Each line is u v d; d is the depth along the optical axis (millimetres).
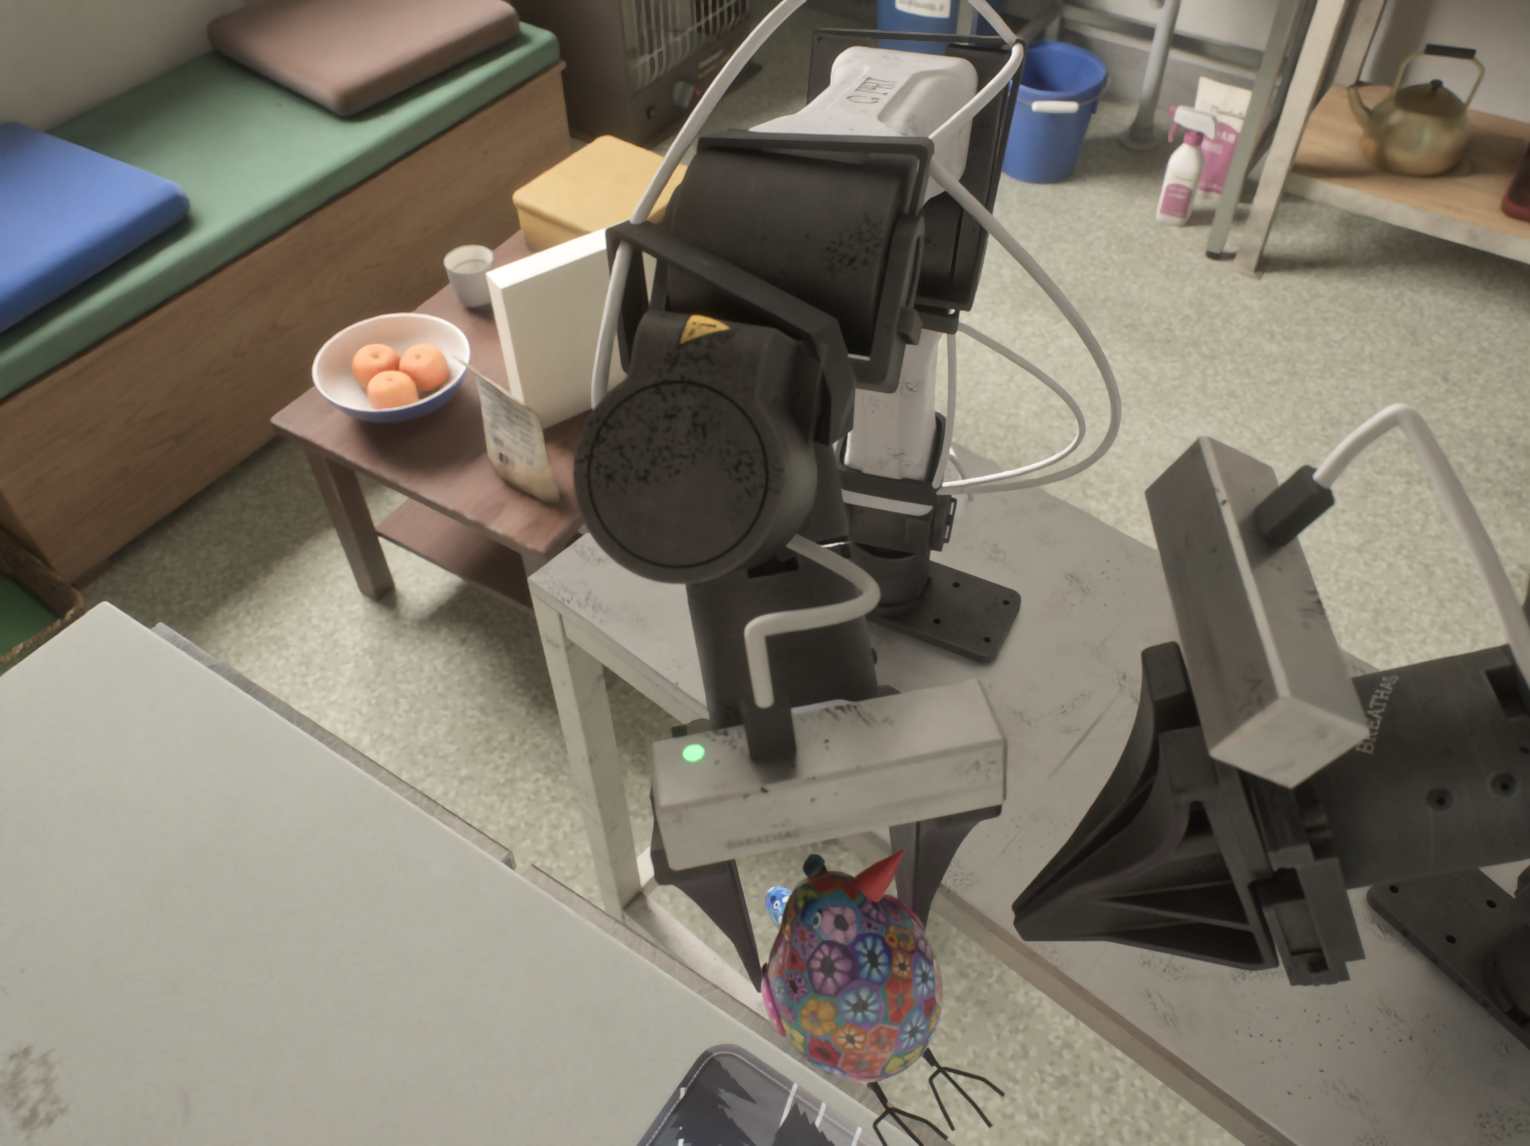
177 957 781
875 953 399
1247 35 2676
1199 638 298
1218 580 300
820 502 395
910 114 477
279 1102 722
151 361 1846
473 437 1630
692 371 322
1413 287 2425
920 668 917
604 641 947
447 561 1803
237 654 1850
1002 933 788
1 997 766
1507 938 746
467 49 2156
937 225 609
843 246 376
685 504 324
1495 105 2498
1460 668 340
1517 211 2209
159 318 1811
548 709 1779
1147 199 2640
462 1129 711
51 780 867
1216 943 393
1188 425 2168
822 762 315
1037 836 824
